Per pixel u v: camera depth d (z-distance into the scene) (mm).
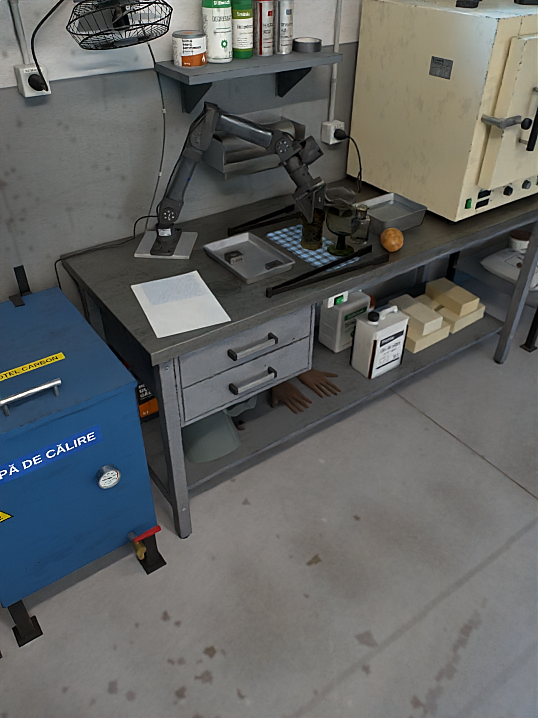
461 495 2233
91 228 1970
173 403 1692
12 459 1407
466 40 1815
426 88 1994
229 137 1982
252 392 1875
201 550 2034
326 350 2622
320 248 1984
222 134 1979
